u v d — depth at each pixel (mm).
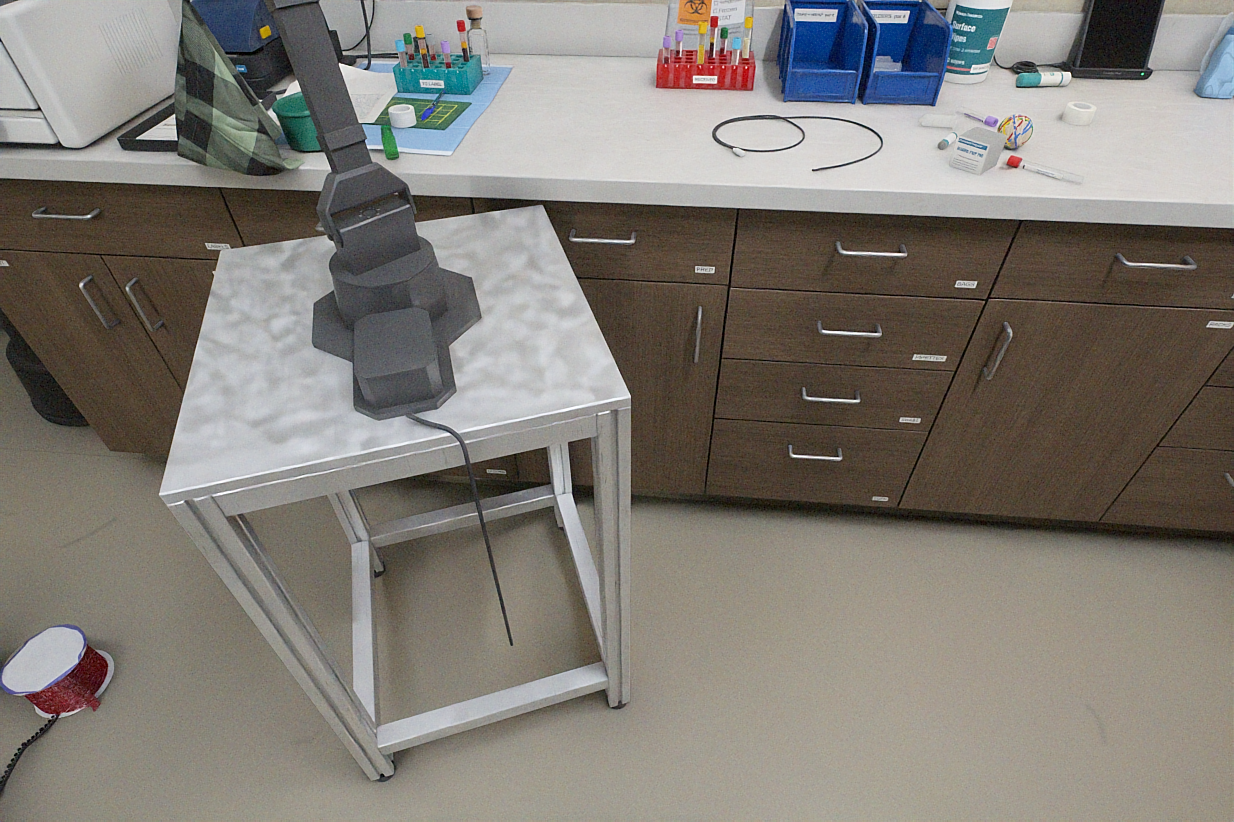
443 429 716
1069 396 1273
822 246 1111
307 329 850
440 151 1116
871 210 1036
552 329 847
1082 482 1424
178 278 1285
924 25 1323
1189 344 1171
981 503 1498
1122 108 1249
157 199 1171
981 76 1343
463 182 1069
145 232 1220
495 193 1077
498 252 983
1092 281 1108
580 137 1162
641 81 1368
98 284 1313
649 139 1154
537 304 887
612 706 1290
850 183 1029
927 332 1206
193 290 1301
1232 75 1253
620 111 1249
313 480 705
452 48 1506
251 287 919
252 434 716
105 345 1425
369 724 1115
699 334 1217
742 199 1044
